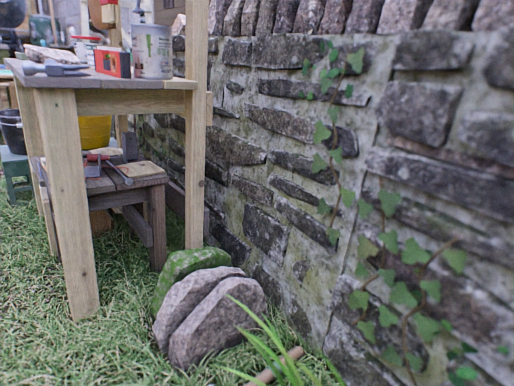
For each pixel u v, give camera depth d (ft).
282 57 2.852
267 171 3.320
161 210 3.516
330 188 2.586
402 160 1.986
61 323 3.052
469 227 1.771
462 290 1.768
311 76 2.665
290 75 2.887
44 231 4.384
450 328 1.837
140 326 2.955
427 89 1.813
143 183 3.242
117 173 3.354
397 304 2.219
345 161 2.438
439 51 1.762
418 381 2.154
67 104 2.428
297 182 2.948
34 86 2.204
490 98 1.643
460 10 2.008
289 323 3.243
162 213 3.536
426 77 1.925
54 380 2.490
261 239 3.458
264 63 3.069
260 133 3.343
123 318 2.921
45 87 2.246
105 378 2.463
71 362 2.682
